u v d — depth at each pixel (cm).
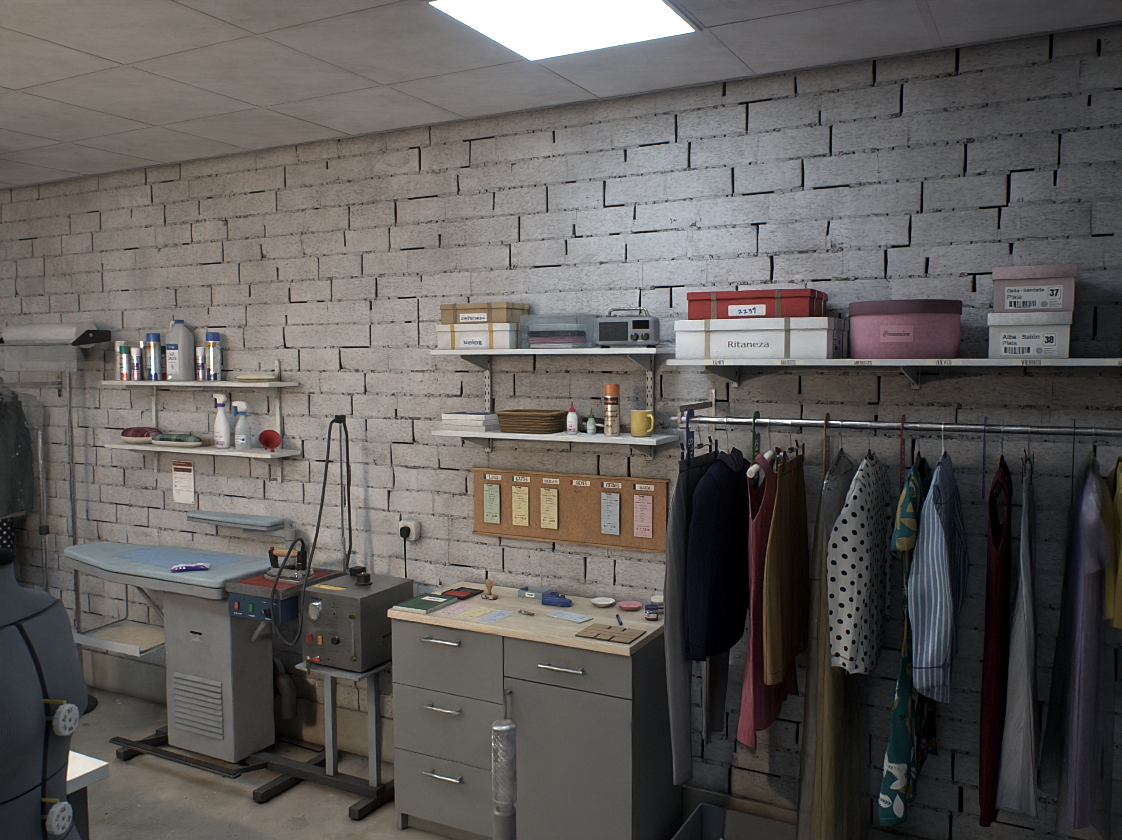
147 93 339.5
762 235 325.7
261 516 436.8
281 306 434.9
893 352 274.2
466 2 252.2
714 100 330.7
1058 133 281.2
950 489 270.4
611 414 336.9
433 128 388.3
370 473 415.9
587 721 315.2
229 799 385.3
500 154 373.8
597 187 354.5
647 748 319.7
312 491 433.0
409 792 354.0
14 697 144.3
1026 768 247.8
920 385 304.4
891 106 303.1
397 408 406.7
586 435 342.8
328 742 386.0
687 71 316.5
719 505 288.1
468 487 391.3
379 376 410.2
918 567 254.2
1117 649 282.6
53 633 157.2
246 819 368.6
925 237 300.7
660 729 330.0
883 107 304.2
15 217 526.2
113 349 493.3
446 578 399.9
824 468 285.8
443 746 344.9
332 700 384.3
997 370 293.3
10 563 152.5
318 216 420.6
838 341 298.3
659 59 303.6
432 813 349.3
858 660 266.4
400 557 411.0
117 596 504.9
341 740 432.7
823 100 313.1
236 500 457.1
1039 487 289.9
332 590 369.8
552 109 361.4
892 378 308.5
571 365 364.9
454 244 386.9
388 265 403.8
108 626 447.7
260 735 411.2
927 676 252.2
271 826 363.0
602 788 314.2
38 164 462.7
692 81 328.1
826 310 317.1
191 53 294.8
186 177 459.2
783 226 322.0
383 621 371.1
